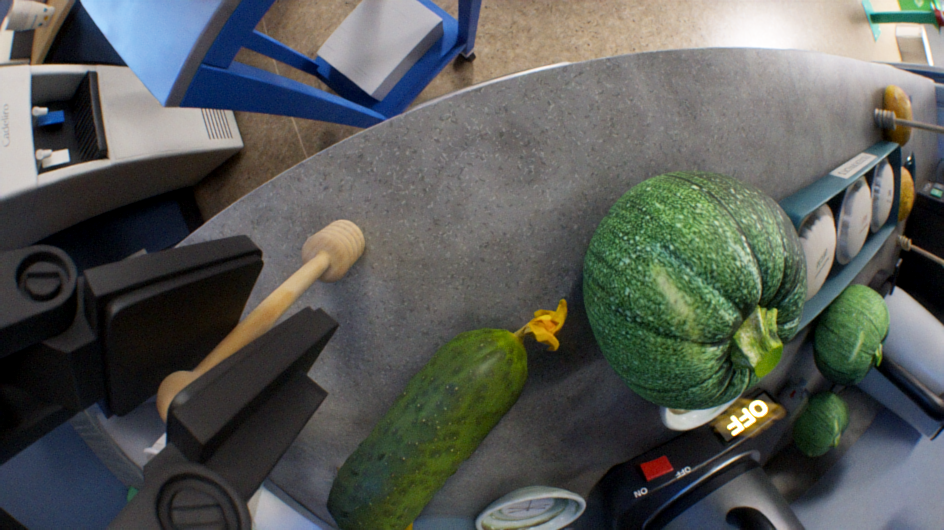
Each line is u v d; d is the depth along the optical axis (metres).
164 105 0.111
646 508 0.185
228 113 0.778
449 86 0.887
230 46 0.131
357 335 0.152
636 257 0.086
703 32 0.821
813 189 0.128
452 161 0.125
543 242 0.142
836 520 0.152
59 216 0.243
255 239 0.129
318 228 0.130
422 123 0.118
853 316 0.141
